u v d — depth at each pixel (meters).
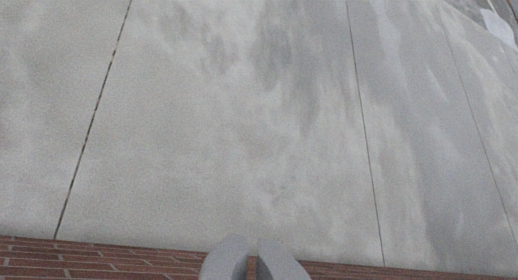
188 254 0.901
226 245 0.193
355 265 1.244
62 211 0.852
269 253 0.188
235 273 0.172
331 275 0.909
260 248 0.193
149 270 0.630
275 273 0.166
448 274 1.437
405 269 1.374
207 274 0.161
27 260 0.566
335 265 1.150
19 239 0.749
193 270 0.693
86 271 0.551
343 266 1.156
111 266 0.616
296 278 0.164
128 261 0.685
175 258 0.806
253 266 0.863
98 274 0.543
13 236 0.775
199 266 0.749
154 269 0.646
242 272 0.181
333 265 1.142
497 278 1.605
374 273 1.091
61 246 0.740
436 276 1.284
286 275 0.165
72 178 0.895
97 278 0.518
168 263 0.729
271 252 0.190
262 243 0.201
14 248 0.646
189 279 0.605
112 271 0.578
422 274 1.280
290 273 0.168
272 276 0.163
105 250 0.773
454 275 1.432
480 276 1.575
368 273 1.068
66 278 0.492
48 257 0.612
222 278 0.158
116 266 0.622
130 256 0.744
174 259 0.790
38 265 0.543
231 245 0.193
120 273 0.572
